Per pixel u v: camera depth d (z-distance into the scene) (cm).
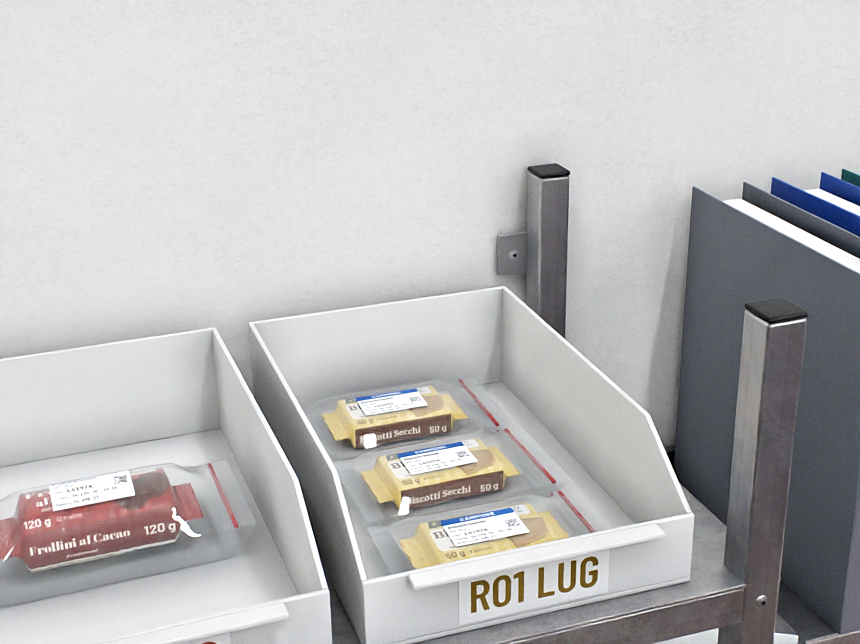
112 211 105.9
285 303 114.2
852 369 102.5
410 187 114.2
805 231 114.9
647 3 115.6
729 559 92.2
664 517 92.7
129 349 107.4
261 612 79.2
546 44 113.7
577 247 122.4
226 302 112.3
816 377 107.3
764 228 111.5
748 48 120.8
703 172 124.2
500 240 118.5
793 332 83.9
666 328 129.5
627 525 97.4
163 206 107.2
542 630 86.2
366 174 112.4
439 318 116.3
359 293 116.4
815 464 109.3
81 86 101.5
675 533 89.1
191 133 105.8
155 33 101.9
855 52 125.0
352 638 85.6
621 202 122.3
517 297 115.0
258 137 107.8
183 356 109.3
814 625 111.1
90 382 107.3
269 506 95.3
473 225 117.8
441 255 117.8
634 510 97.3
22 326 106.9
